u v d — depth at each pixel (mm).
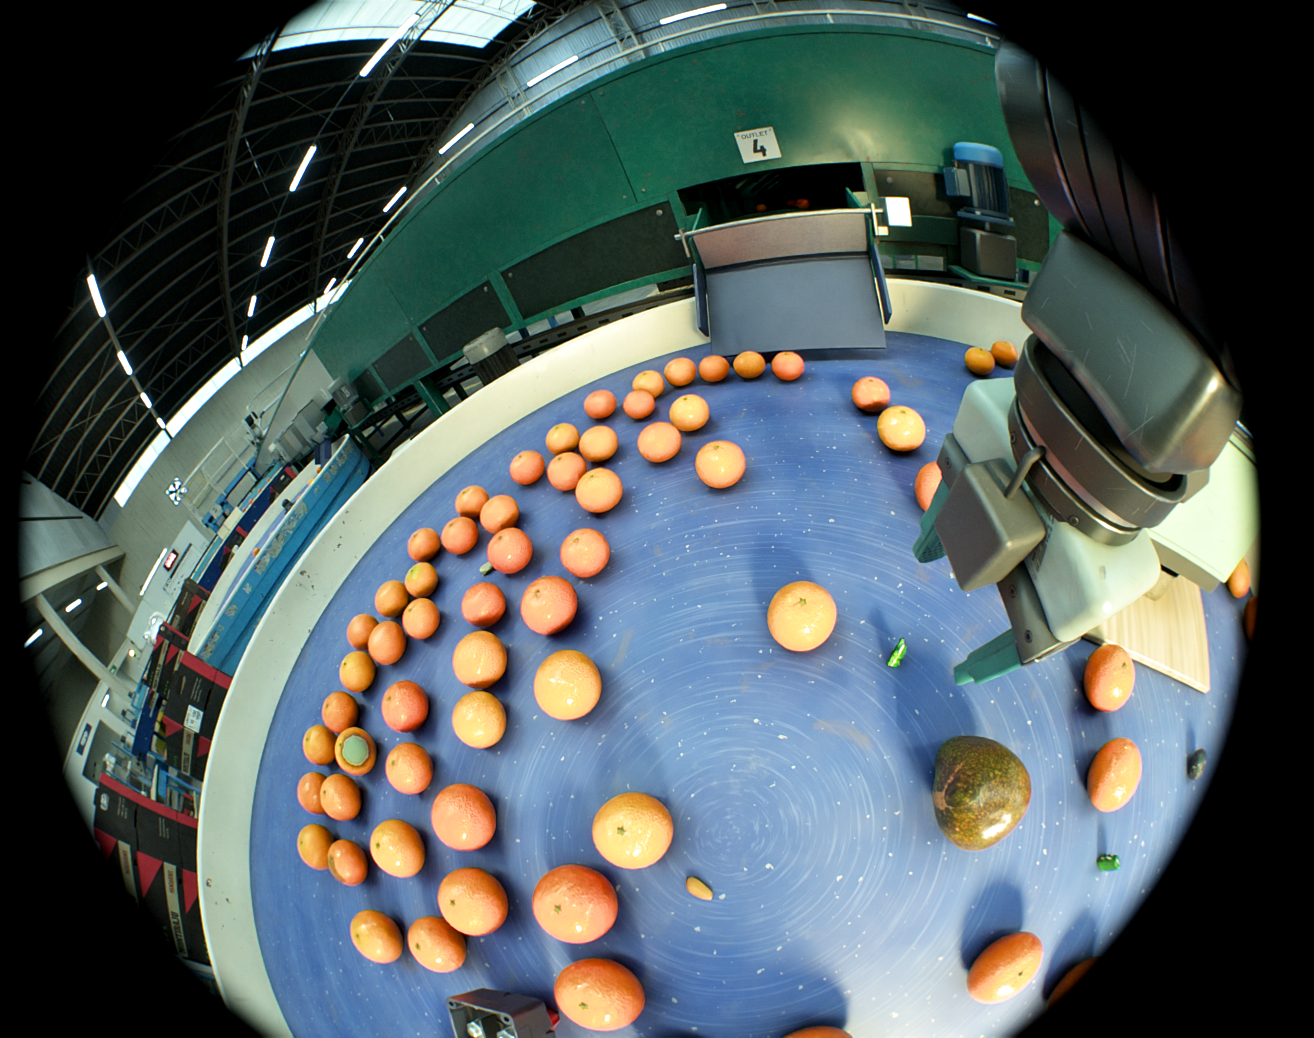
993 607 237
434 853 256
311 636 630
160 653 956
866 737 228
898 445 383
